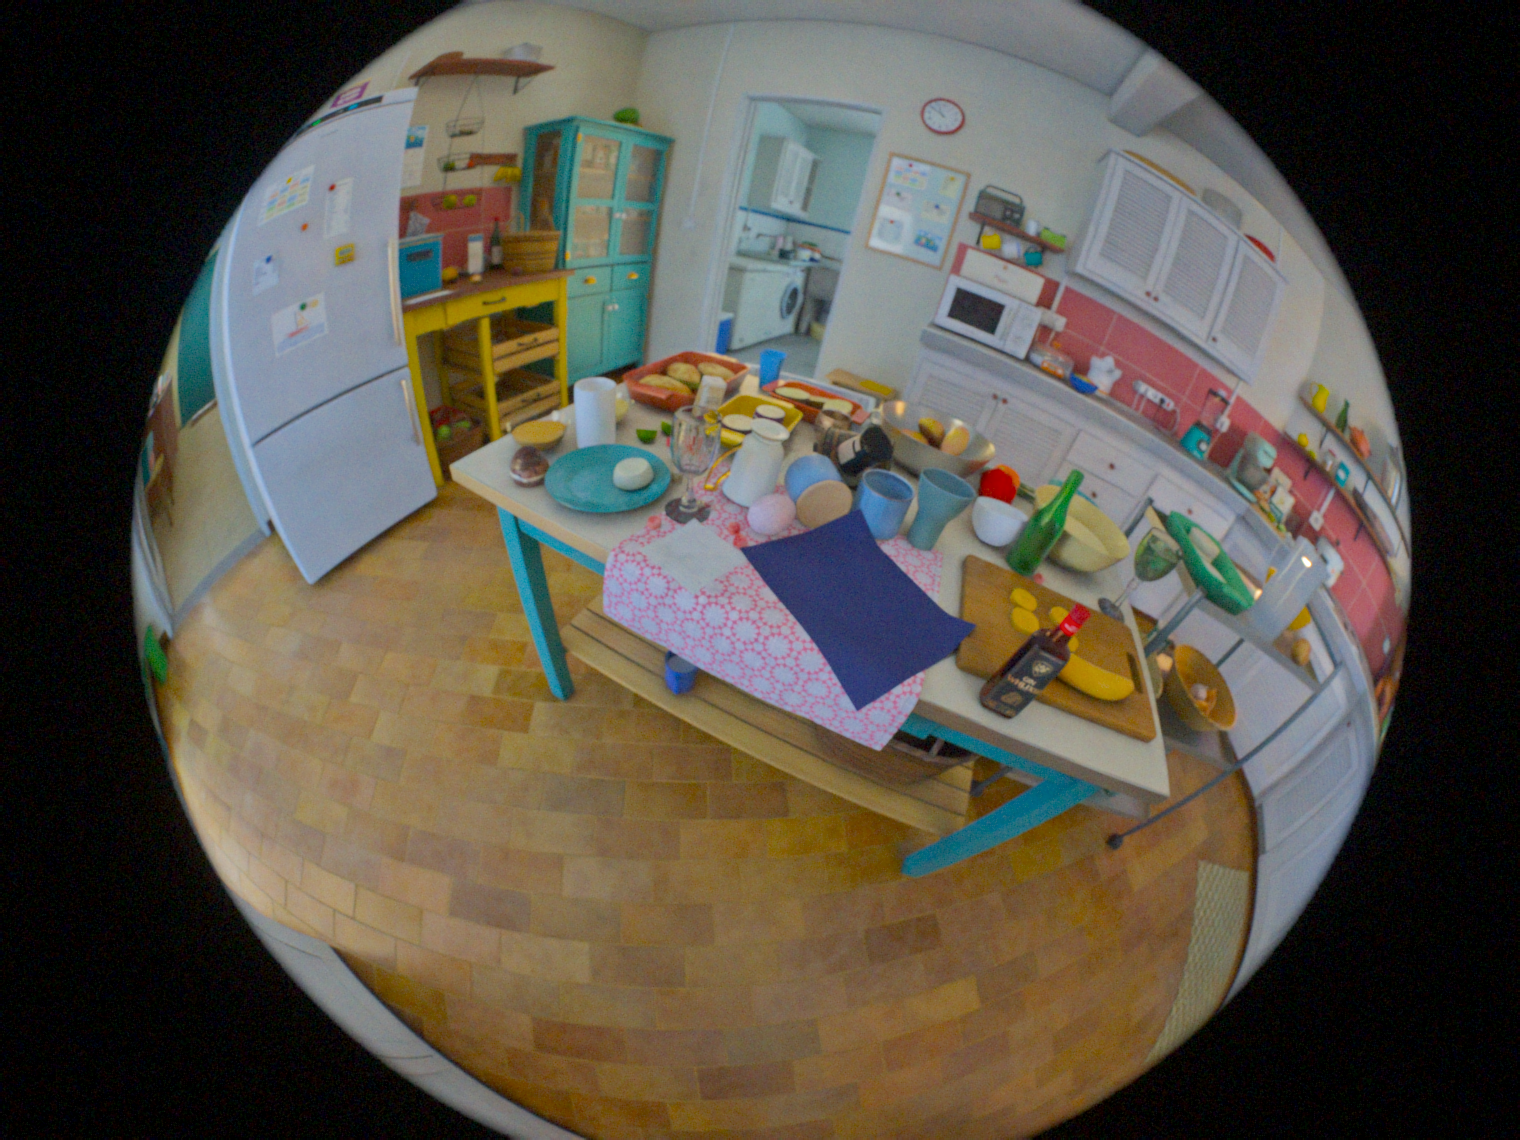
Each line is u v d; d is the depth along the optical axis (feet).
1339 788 1.510
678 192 7.318
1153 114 2.268
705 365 3.482
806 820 3.456
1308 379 3.664
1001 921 2.833
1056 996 2.154
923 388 6.380
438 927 1.994
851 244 6.893
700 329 9.077
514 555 2.629
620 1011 1.968
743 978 2.358
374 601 3.983
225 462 4.744
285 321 2.176
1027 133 4.376
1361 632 2.552
